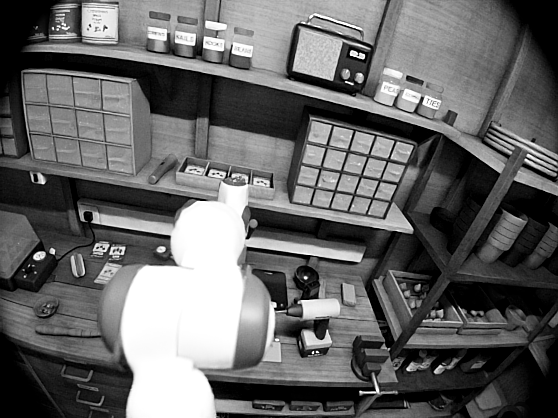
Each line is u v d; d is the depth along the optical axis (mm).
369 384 993
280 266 1382
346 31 900
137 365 279
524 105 1055
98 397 1026
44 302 904
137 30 851
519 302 1546
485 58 954
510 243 946
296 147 1018
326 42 767
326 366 1001
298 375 950
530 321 1417
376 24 891
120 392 1000
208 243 350
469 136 1005
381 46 896
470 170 1168
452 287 1484
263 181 1043
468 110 1063
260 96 1000
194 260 344
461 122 1090
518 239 990
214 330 290
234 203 698
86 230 1253
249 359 302
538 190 1295
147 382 267
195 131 1051
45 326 817
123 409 1087
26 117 768
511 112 1071
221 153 1104
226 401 1165
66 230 1246
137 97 821
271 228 1293
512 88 979
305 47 771
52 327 824
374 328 1196
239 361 300
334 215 1010
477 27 895
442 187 1252
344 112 1048
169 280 307
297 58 786
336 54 785
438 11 869
